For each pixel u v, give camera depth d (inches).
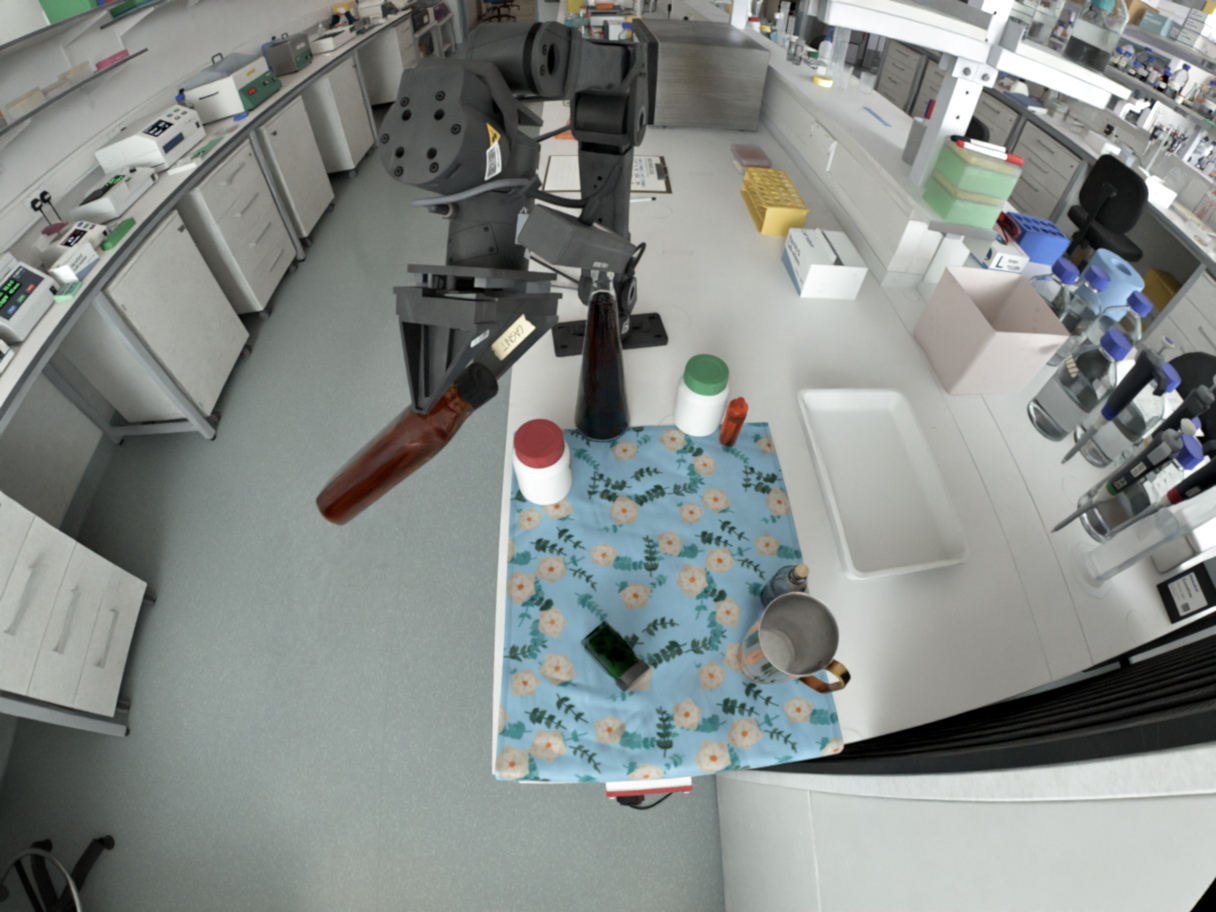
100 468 67.50
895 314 34.98
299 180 94.74
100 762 40.97
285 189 90.48
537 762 18.64
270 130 80.38
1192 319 59.13
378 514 64.67
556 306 16.10
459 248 12.89
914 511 25.07
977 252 30.17
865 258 38.85
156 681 48.79
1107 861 5.91
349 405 75.77
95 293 44.98
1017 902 7.96
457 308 12.00
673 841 42.04
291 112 86.69
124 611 48.28
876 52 208.52
